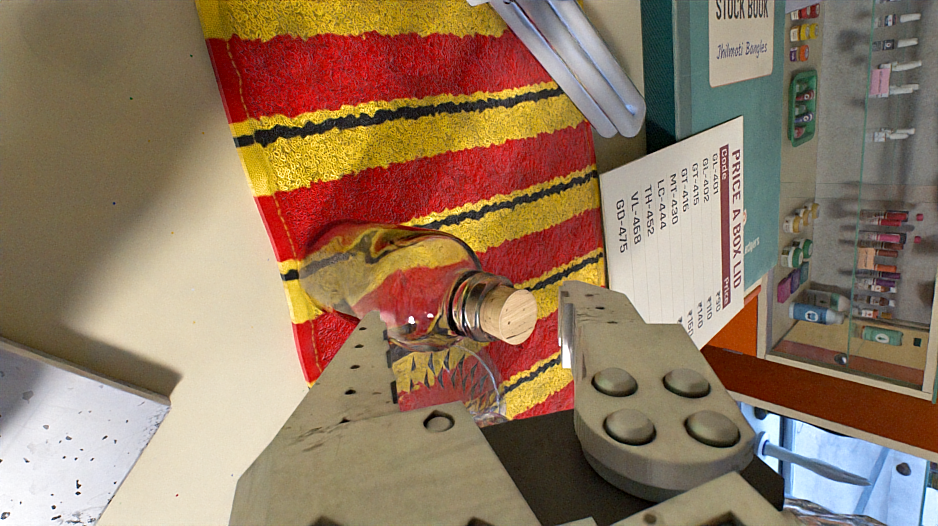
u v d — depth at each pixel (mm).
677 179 358
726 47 387
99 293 165
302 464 66
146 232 172
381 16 215
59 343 160
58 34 151
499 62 262
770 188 483
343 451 68
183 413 187
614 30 332
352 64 209
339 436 71
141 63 166
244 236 193
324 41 200
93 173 161
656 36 346
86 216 161
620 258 321
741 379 1832
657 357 81
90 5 155
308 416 87
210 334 190
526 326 143
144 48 166
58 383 154
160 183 173
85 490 162
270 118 190
